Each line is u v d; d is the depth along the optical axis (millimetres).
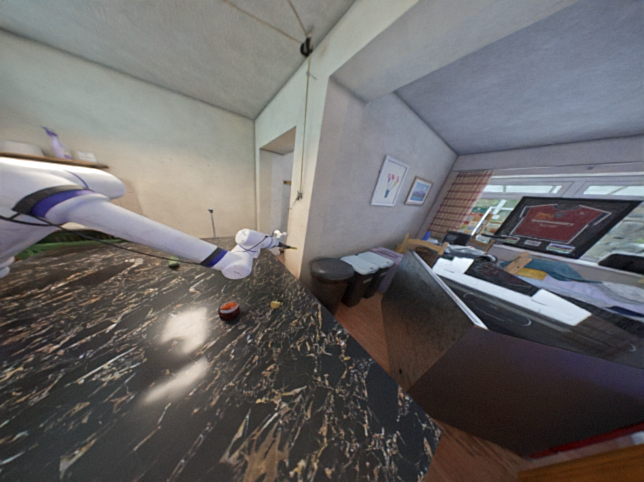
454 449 699
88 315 565
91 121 1198
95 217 379
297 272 1415
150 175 1504
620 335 533
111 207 404
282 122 1239
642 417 464
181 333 533
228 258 559
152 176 1514
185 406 361
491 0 442
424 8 476
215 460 294
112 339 491
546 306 664
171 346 488
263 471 288
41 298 617
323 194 1115
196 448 305
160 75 1165
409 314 949
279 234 842
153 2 688
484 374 572
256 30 764
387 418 375
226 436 324
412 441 343
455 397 664
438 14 487
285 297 771
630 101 959
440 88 1012
